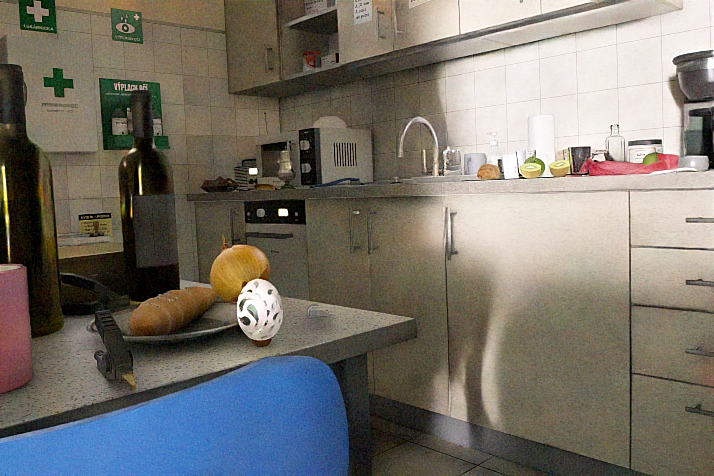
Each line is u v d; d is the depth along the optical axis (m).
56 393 0.478
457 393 2.020
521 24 2.050
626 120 2.110
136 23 2.932
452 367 2.026
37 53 2.495
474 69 2.544
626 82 2.099
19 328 0.488
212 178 3.244
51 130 2.541
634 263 1.566
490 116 2.507
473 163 2.207
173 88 3.080
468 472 1.913
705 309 1.451
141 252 0.861
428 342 2.093
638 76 2.068
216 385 0.331
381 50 2.465
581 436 1.710
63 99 2.571
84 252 1.068
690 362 1.484
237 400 0.343
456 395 2.023
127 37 2.903
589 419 1.689
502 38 2.271
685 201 1.464
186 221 3.147
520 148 2.420
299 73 2.877
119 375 0.469
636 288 1.567
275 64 2.973
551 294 1.744
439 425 2.178
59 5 2.694
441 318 2.044
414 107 2.794
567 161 1.692
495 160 2.406
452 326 2.013
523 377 1.833
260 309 0.578
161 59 3.032
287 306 0.800
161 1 3.023
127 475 0.301
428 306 2.080
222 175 3.285
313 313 0.665
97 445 0.286
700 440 1.480
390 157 2.926
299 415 0.387
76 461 0.281
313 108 3.302
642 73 2.057
